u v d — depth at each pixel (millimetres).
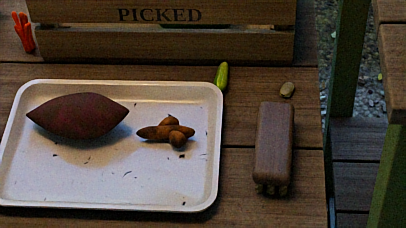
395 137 757
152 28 1112
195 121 1000
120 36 1045
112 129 1000
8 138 975
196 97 1023
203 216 900
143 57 1071
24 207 925
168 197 919
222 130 989
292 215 893
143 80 1060
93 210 916
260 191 915
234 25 1105
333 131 1443
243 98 1025
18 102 1016
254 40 1029
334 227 1602
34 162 970
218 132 958
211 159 942
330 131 1446
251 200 911
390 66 714
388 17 760
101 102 957
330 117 1467
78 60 1093
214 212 903
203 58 1063
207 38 1033
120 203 917
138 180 940
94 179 945
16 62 1107
